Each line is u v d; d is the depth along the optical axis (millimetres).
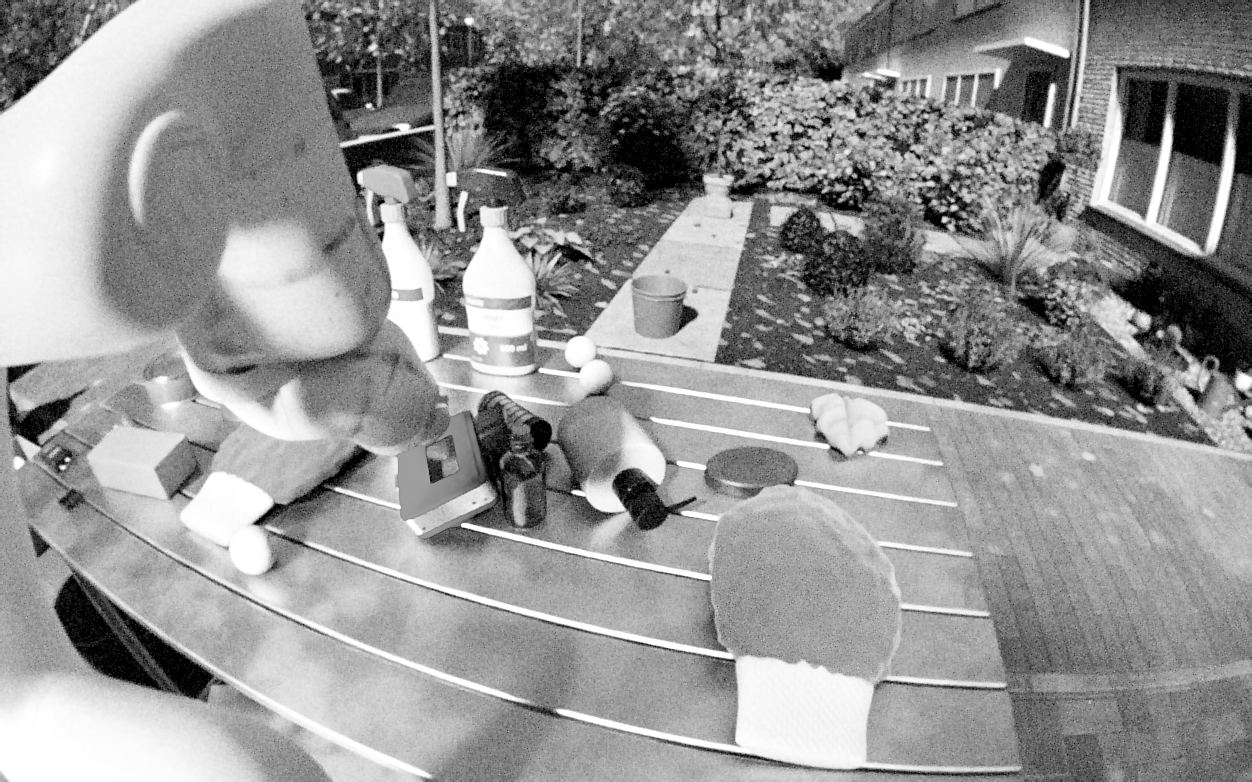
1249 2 1664
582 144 6484
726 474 542
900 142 5648
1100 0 4060
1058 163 5200
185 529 441
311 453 502
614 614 415
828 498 542
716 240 4078
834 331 2514
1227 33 2115
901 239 3630
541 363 765
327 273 220
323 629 376
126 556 395
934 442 633
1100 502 1580
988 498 1619
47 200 69
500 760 305
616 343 2470
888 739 318
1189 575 1230
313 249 206
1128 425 2035
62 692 113
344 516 485
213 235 118
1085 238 5089
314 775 148
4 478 123
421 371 349
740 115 4777
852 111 5602
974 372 2414
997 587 1294
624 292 3027
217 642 344
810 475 574
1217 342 2895
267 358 244
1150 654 1018
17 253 70
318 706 318
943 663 369
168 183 96
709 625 408
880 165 5338
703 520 512
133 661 785
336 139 201
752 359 2408
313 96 171
